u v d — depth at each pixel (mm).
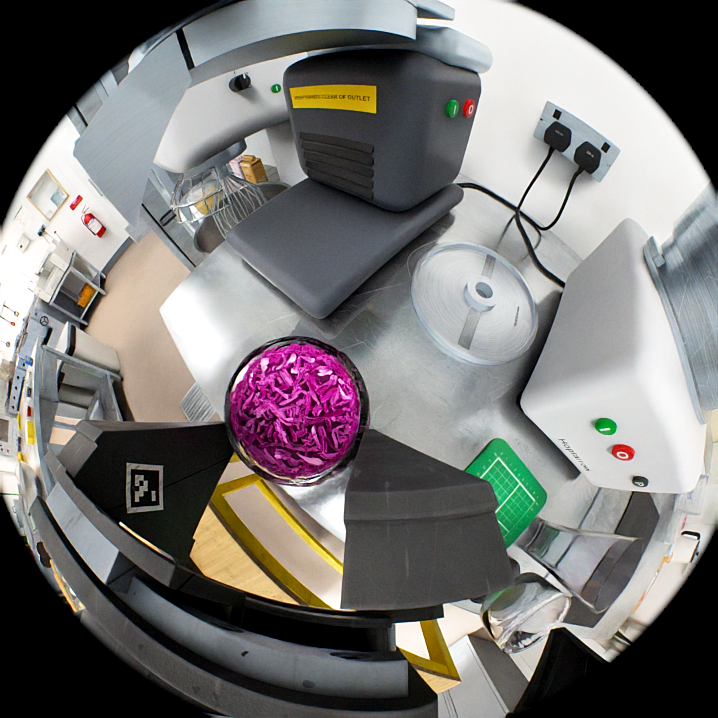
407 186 204
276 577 223
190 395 1162
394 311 274
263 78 164
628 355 82
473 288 263
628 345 84
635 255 97
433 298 273
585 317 161
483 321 264
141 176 53
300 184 293
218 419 1117
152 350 1253
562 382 152
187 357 262
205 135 199
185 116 140
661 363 58
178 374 1196
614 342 101
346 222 258
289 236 253
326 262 238
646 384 67
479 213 336
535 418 197
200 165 278
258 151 760
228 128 221
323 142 190
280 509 862
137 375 1196
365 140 163
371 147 167
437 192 281
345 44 57
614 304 116
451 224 323
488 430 231
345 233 251
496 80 147
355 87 106
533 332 252
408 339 264
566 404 146
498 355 251
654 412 64
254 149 758
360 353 259
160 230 859
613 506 182
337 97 123
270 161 794
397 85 93
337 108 136
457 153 202
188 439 78
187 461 74
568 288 240
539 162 250
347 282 236
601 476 148
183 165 222
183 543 56
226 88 142
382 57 71
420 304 263
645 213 132
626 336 89
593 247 290
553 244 323
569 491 198
